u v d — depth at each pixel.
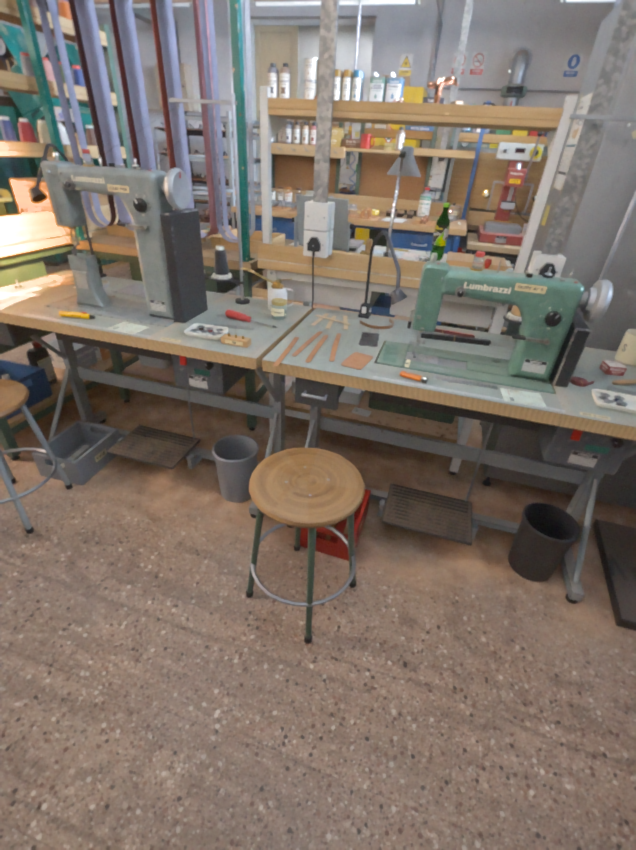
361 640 1.309
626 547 1.644
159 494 1.804
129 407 2.382
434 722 1.129
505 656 1.292
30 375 1.959
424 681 1.216
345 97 3.075
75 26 1.542
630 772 1.059
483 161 3.234
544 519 1.565
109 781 0.987
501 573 1.554
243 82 1.435
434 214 3.438
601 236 1.338
